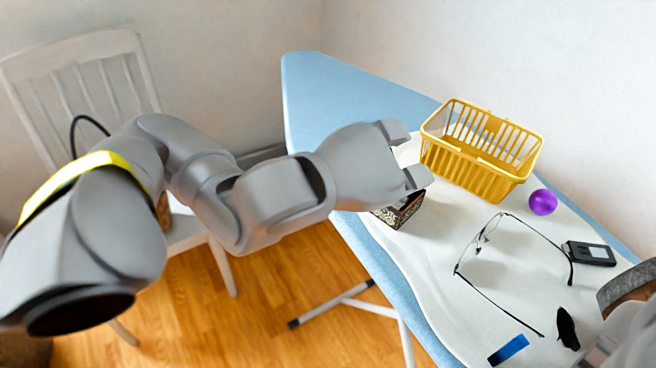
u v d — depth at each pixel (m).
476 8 0.742
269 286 1.340
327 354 1.177
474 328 0.389
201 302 1.269
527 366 0.360
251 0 1.130
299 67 0.792
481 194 0.539
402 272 0.436
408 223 0.492
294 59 0.819
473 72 0.812
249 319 1.241
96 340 1.123
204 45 1.149
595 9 0.536
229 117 1.396
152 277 0.188
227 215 0.270
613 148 0.591
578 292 0.430
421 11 0.883
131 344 1.117
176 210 1.000
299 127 0.632
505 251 0.470
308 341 1.204
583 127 0.629
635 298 0.323
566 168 0.688
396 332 1.251
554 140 0.692
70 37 0.851
